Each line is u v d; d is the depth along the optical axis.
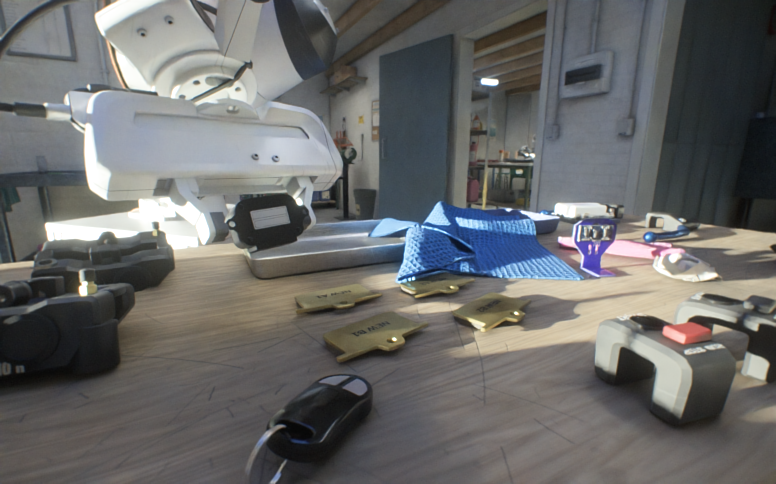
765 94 3.039
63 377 0.237
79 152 1.742
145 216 0.809
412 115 3.778
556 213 0.849
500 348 0.275
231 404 0.212
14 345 0.220
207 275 0.442
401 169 4.009
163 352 0.268
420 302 0.362
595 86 2.173
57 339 0.227
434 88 3.516
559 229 0.739
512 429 0.193
